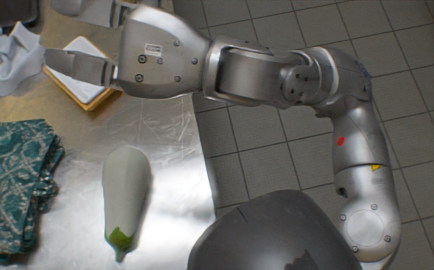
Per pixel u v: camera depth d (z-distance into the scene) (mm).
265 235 268
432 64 1831
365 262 446
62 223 706
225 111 1756
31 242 665
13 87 796
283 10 1946
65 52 433
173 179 733
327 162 1668
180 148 754
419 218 1582
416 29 1900
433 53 1852
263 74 386
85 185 730
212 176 1651
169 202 718
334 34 1894
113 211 654
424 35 1887
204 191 724
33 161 688
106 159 690
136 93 411
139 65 400
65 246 692
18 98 795
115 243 651
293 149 1690
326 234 273
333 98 489
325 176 1646
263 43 1880
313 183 1636
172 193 723
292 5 1956
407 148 1687
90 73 420
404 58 1844
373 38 1884
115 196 656
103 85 424
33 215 681
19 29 812
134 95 413
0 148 695
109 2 403
